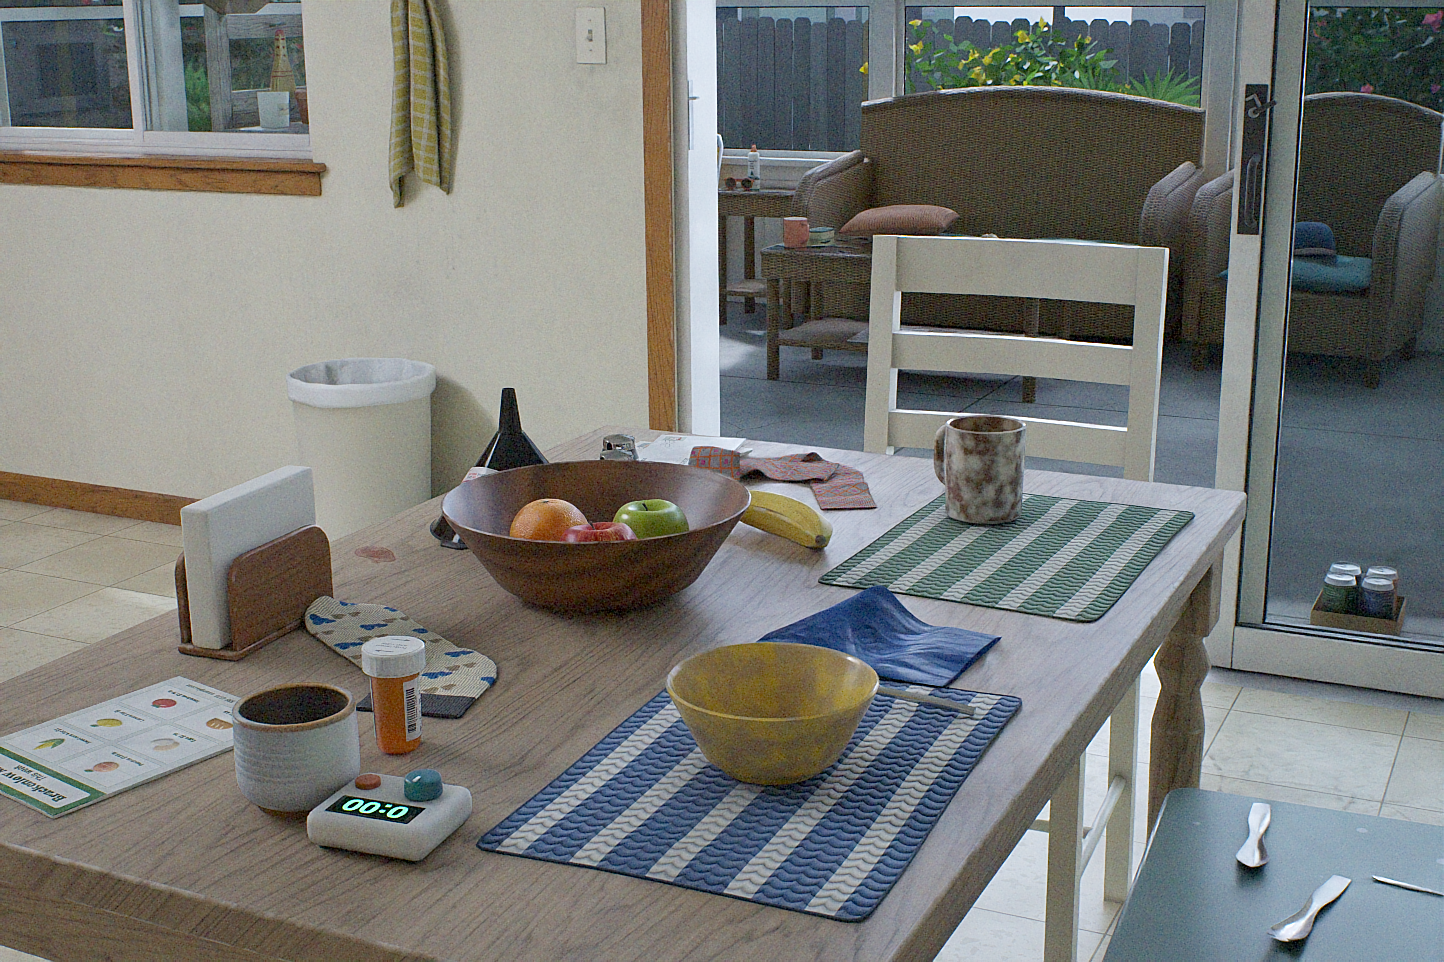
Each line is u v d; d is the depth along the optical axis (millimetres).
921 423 2548
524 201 3899
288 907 1076
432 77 3870
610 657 1484
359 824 1133
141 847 1154
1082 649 1493
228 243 4281
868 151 7279
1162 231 6206
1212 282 6280
